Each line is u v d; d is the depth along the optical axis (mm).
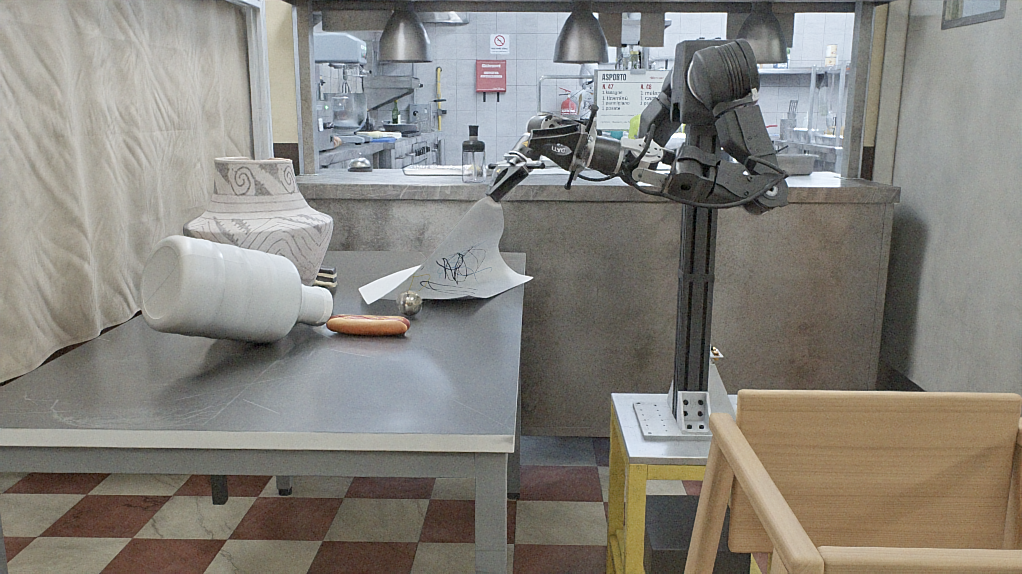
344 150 4362
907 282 2616
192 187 1900
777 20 2588
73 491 2518
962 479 975
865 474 977
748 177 1415
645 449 1635
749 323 2522
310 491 2523
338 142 4518
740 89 1447
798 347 2534
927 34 2503
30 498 2472
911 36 2609
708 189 1430
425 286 1878
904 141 2649
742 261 2483
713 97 1445
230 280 1306
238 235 1517
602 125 4548
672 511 1864
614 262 2493
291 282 1394
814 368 2547
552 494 2511
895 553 691
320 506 2429
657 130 1798
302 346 1424
